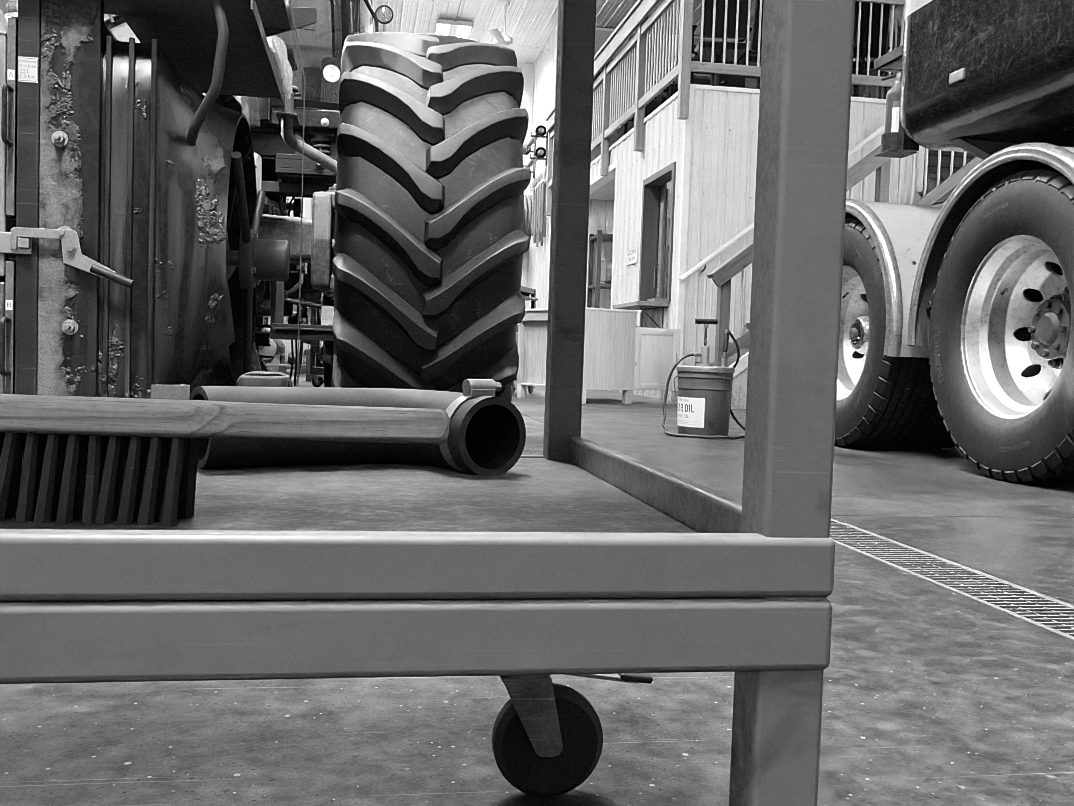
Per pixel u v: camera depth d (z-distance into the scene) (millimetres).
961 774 1027
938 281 4176
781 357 433
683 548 428
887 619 1648
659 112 10718
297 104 6709
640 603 428
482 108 3938
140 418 534
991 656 1455
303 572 404
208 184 2301
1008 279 3954
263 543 401
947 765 1050
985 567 2110
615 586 425
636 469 715
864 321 5058
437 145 3754
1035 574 2054
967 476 3894
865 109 10095
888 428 4813
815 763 445
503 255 3792
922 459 4553
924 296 4336
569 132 932
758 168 453
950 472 4023
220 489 682
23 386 2185
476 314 3895
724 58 9802
